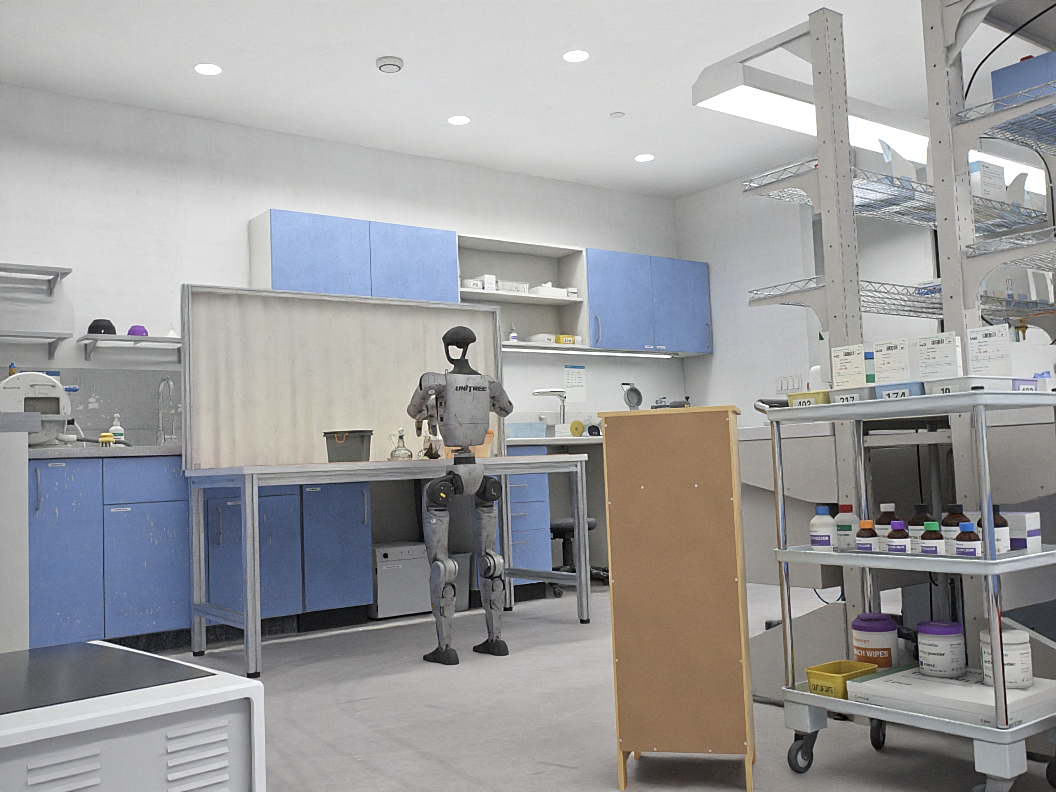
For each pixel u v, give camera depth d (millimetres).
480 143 5883
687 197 7249
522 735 2820
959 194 2598
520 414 6265
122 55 4462
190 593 4328
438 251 5724
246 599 3796
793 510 3029
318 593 4800
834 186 2876
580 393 6653
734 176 6800
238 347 4584
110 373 4895
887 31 4545
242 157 5394
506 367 6322
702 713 2282
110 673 1467
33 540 4069
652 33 4462
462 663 3890
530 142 5902
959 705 2096
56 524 4125
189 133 5232
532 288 6300
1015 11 2725
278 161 5517
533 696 3288
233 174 5356
